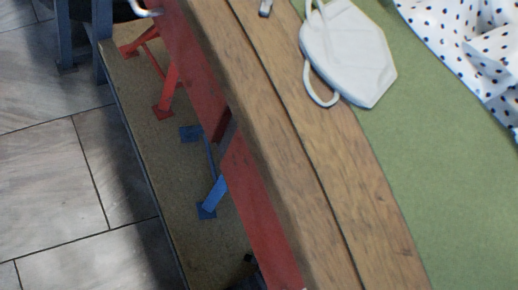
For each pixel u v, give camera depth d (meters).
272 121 0.528
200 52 0.641
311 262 0.489
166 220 1.175
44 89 1.505
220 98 0.630
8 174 1.434
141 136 1.223
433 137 0.521
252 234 0.667
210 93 0.656
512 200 0.500
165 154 1.210
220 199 1.180
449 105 0.533
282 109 0.533
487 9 0.533
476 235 0.489
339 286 0.481
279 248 0.595
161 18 0.740
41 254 1.373
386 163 0.512
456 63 0.535
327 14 0.551
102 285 1.349
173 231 1.161
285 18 0.566
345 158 0.517
